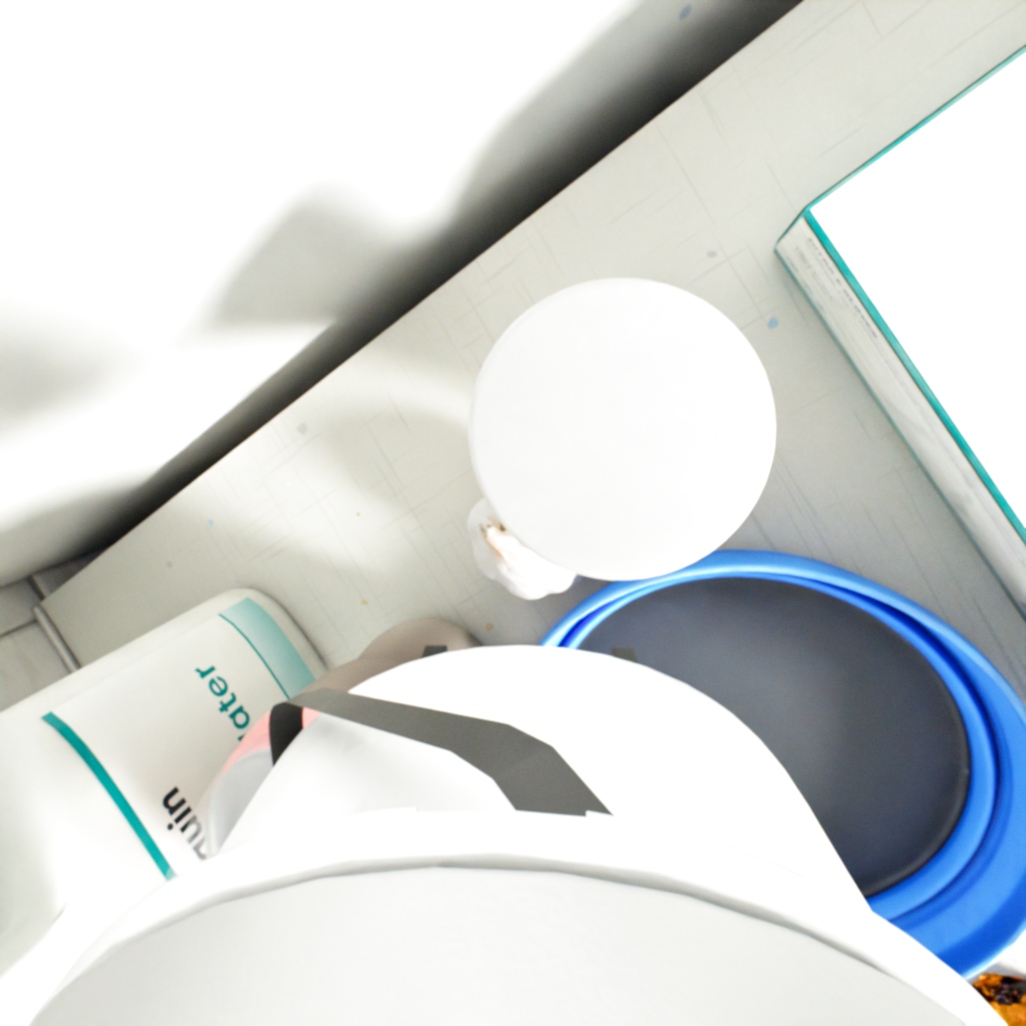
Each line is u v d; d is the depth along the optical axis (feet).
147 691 0.751
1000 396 0.436
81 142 0.364
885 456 0.665
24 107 0.324
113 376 0.658
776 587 0.730
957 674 0.660
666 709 0.235
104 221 0.435
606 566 0.421
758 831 0.183
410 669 0.272
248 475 0.963
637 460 0.397
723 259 0.669
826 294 0.543
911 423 0.556
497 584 0.864
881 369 0.530
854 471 0.679
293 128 0.456
